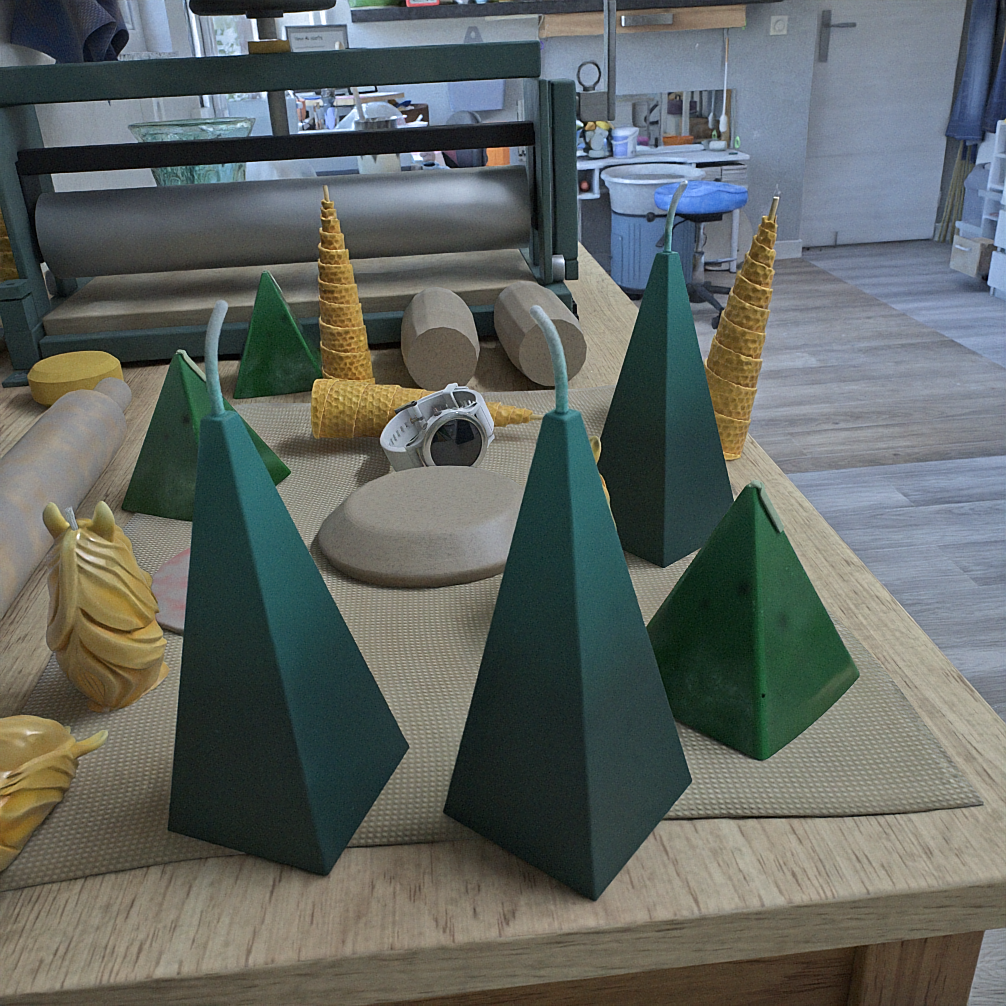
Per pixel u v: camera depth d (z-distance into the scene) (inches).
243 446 11.46
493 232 35.00
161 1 82.66
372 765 13.77
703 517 20.01
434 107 179.53
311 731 12.47
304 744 12.32
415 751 14.73
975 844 12.68
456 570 19.06
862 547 88.64
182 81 32.41
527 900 12.20
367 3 162.31
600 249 193.86
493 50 32.95
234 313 33.93
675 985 14.34
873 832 12.95
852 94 192.21
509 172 34.81
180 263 34.65
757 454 24.46
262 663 11.99
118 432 25.25
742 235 190.38
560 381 10.64
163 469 22.51
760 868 12.49
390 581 19.17
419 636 17.63
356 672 13.48
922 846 12.69
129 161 33.52
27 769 12.86
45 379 29.51
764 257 22.38
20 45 49.90
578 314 37.36
